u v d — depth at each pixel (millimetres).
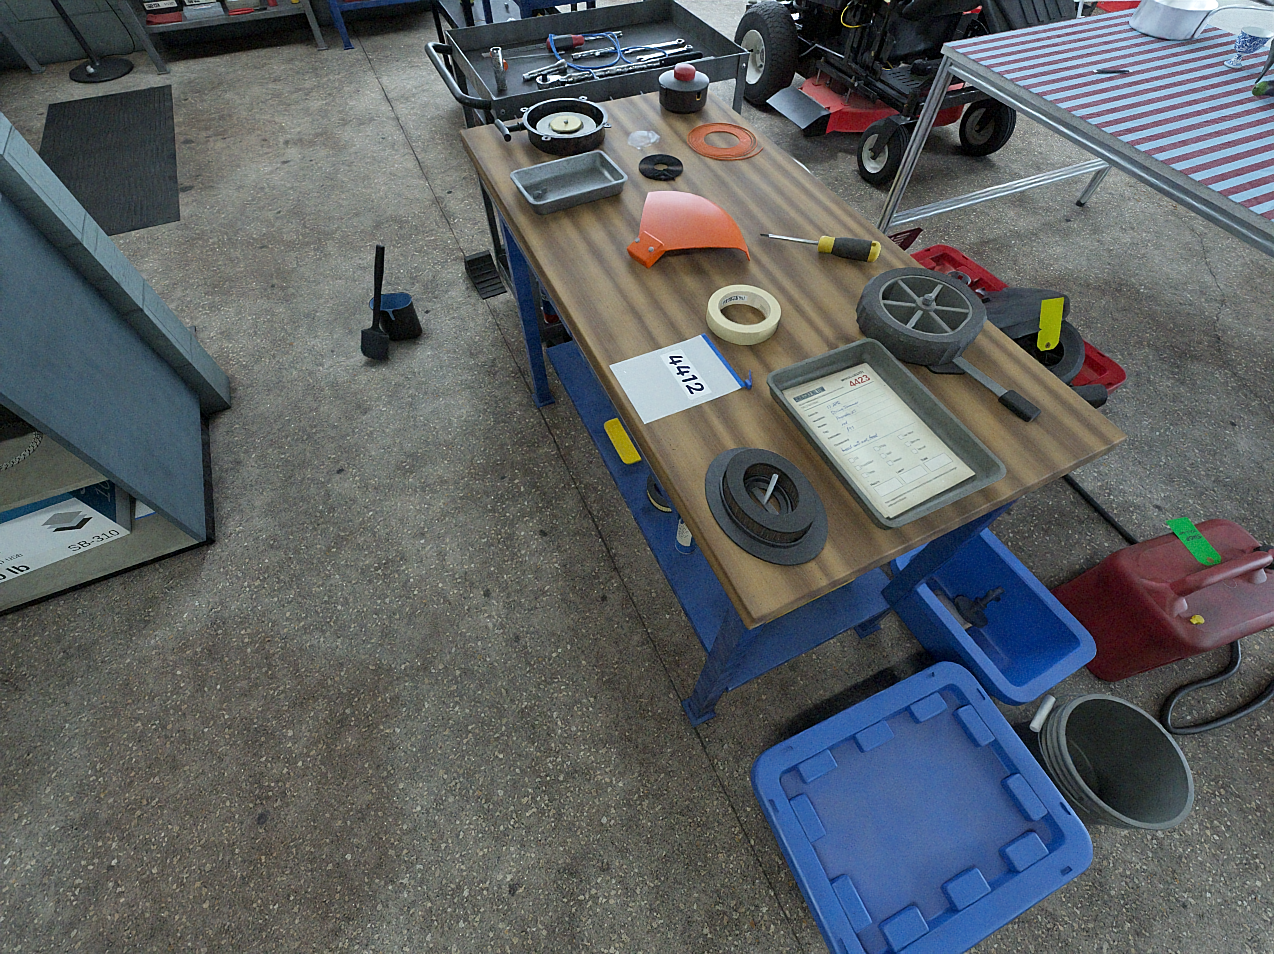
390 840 1188
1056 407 777
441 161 2755
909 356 794
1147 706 1364
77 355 1251
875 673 1398
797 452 726
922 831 1000
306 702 1340
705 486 689
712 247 974
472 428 1817
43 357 1142
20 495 1190
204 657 1395
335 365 1966
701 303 889
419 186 2625
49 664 1380
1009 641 1404
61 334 1225
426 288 2209
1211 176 1271
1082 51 1668
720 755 1289
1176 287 2285
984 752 1074
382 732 1305
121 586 1496
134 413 1383
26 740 1285
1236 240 2479
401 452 1759
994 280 1687
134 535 1472
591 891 1144
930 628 1350
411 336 2026
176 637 1422
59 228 1306
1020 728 1276
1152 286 2286
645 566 1552
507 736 1305
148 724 1307
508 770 1265
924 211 2181
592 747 1294
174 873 1150
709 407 767
